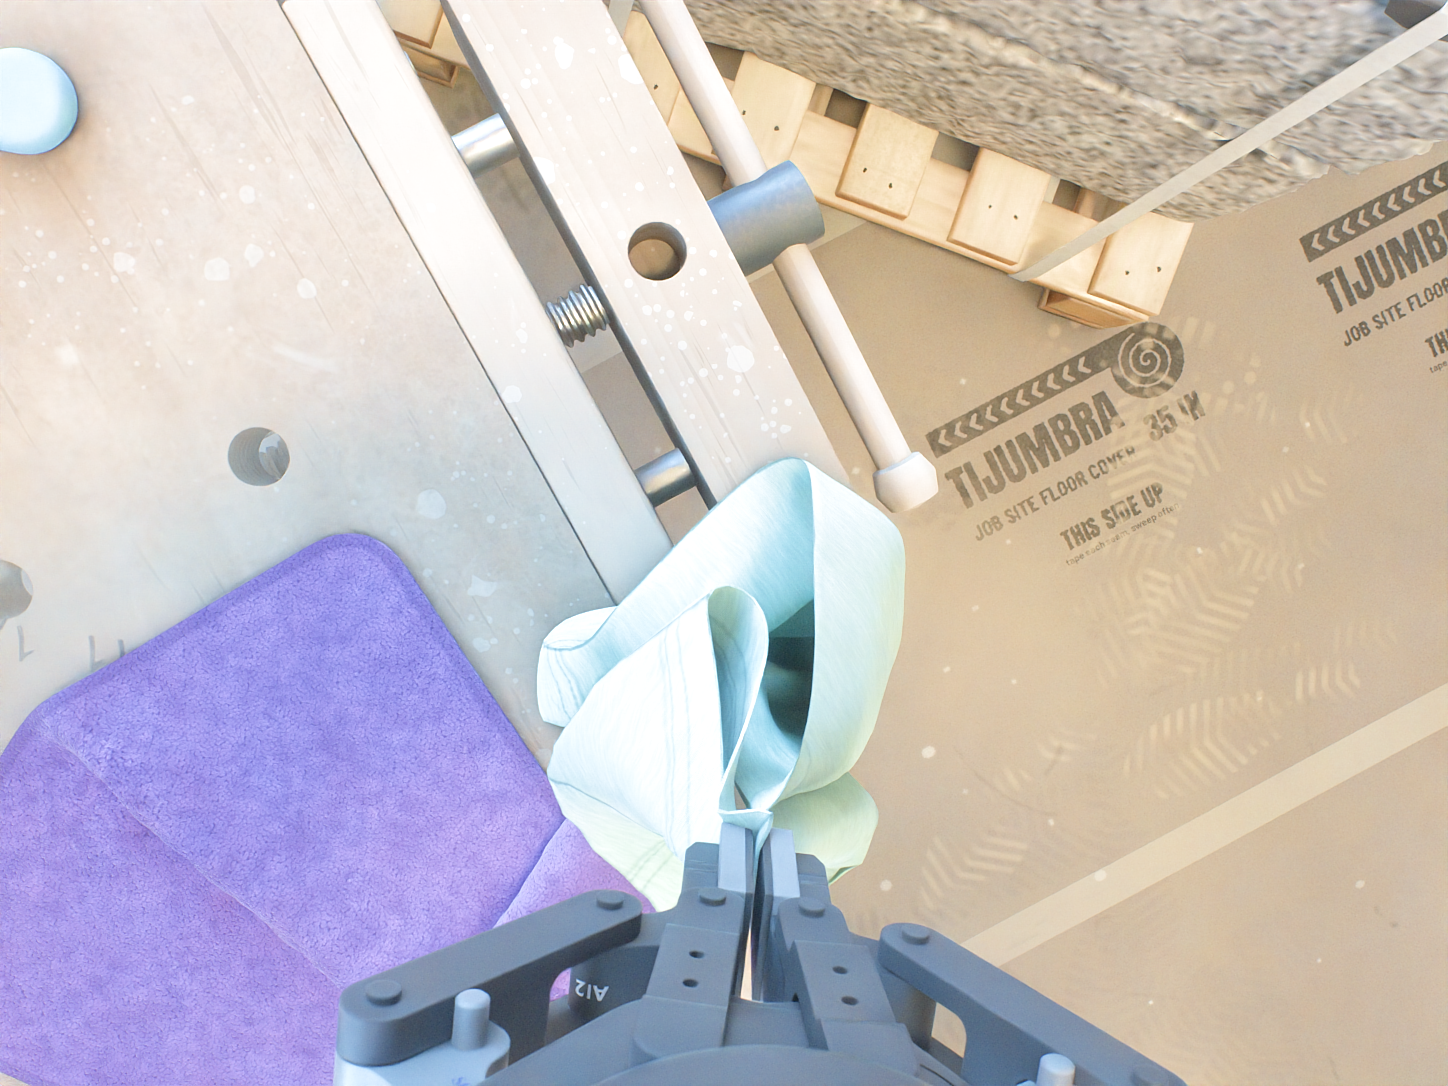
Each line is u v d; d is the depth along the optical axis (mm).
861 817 400
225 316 392
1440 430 1347
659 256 442
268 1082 420
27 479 392
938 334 1280
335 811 411
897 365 1279
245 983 415
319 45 384
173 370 392
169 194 386
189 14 380
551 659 400
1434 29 635
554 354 403
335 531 403
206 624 400
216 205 387
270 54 383
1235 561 1343
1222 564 1342
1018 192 1126
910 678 1323
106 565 397
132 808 392
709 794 274
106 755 390
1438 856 1411
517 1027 187
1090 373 1301
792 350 1267
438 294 397
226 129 385
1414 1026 1435
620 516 412
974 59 905
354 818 412
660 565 410
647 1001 165
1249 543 1342
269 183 388
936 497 1301
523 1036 189
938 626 1319
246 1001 416
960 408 1292
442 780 413
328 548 400
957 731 1335
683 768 285
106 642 400
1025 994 194
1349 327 1323
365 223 392
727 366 409
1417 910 1417
